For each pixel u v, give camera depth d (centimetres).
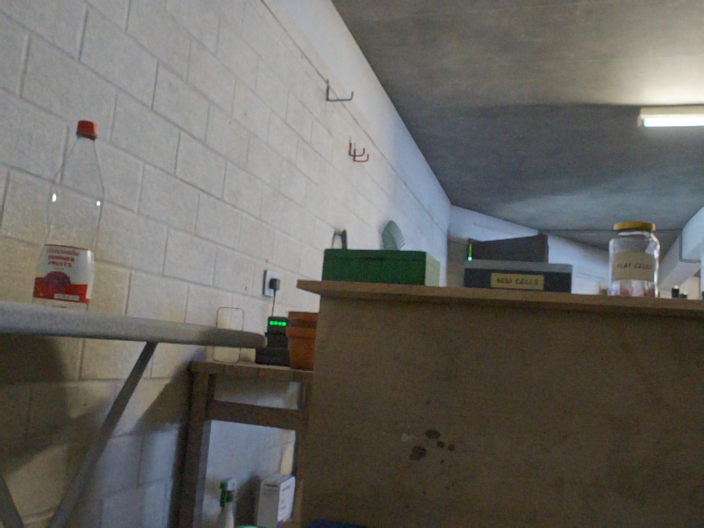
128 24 140.2
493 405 134.2
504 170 474.7
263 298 212.8
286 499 207.5
